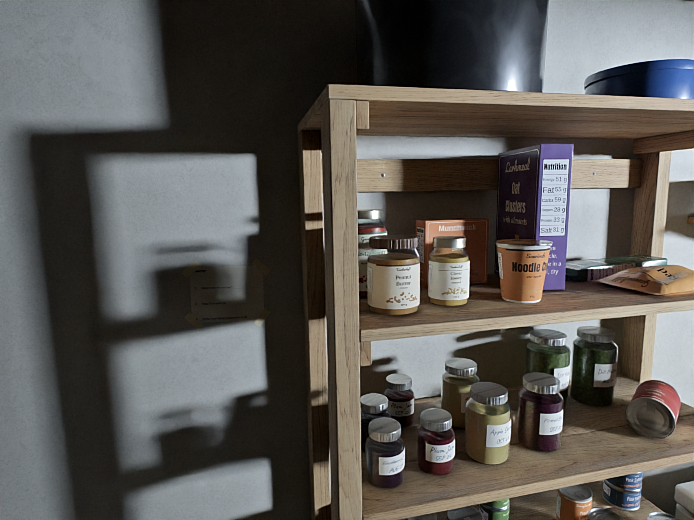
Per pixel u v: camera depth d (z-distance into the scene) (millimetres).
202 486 990
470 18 624
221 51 872
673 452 834
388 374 1056
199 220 907
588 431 914
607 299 793
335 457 673
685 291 843
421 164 970
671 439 878
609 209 1135
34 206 835
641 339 1134
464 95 625
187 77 864
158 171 876
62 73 815
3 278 840
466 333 1090
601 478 787
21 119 810
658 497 1323
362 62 738
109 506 948
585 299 796
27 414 884
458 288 749
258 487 1021
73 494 927
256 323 964
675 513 1225
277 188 934
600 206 1127
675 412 868
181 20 847
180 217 898
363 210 827
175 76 859
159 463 960
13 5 782
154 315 914
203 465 983
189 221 903
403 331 656
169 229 896
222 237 923
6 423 878
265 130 912
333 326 632
